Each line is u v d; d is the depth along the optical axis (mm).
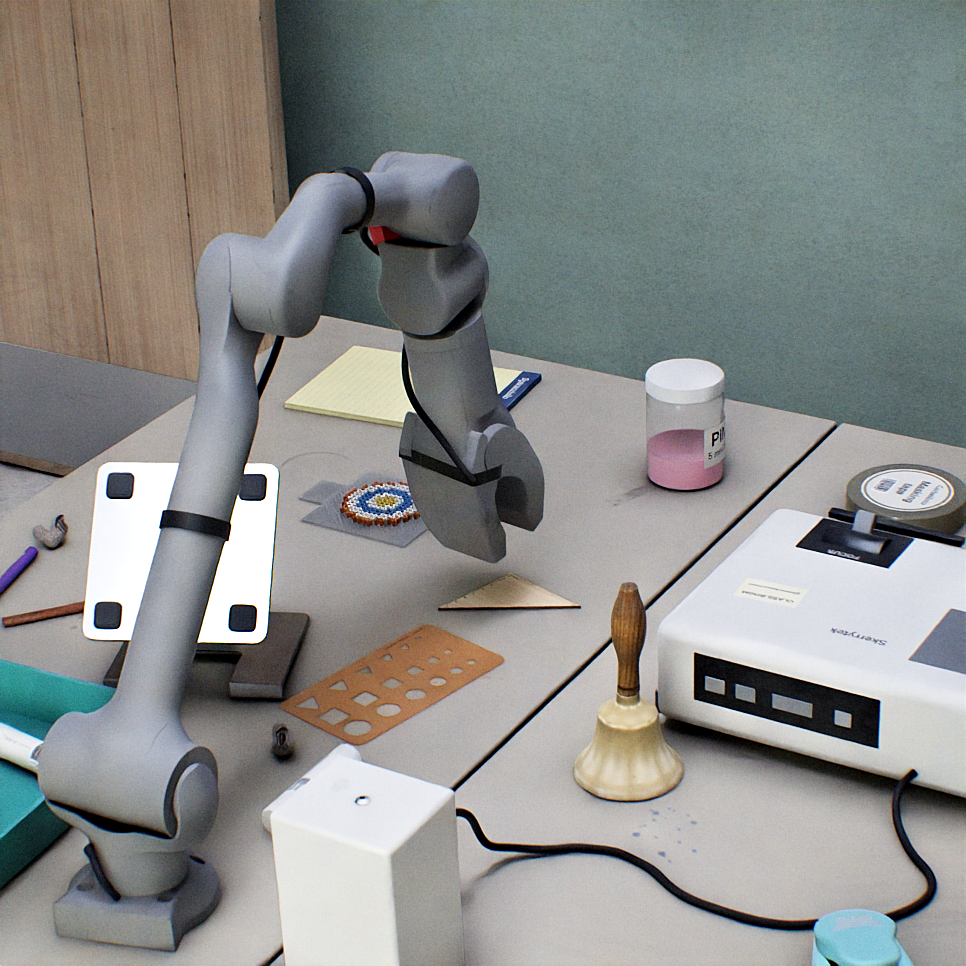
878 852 1722
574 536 2163
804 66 3444
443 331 1915
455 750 1864
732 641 1805
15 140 3707
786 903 1674
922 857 1714
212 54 3455
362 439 2354
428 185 1830
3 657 2012
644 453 2304
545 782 1820
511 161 3774
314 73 3901
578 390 2435
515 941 1649
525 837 1758
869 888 1685
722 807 1781
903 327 3536
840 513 1969
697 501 2213
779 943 1634
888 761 1768
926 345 3528
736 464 2276
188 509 1659
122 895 1669
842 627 1812
